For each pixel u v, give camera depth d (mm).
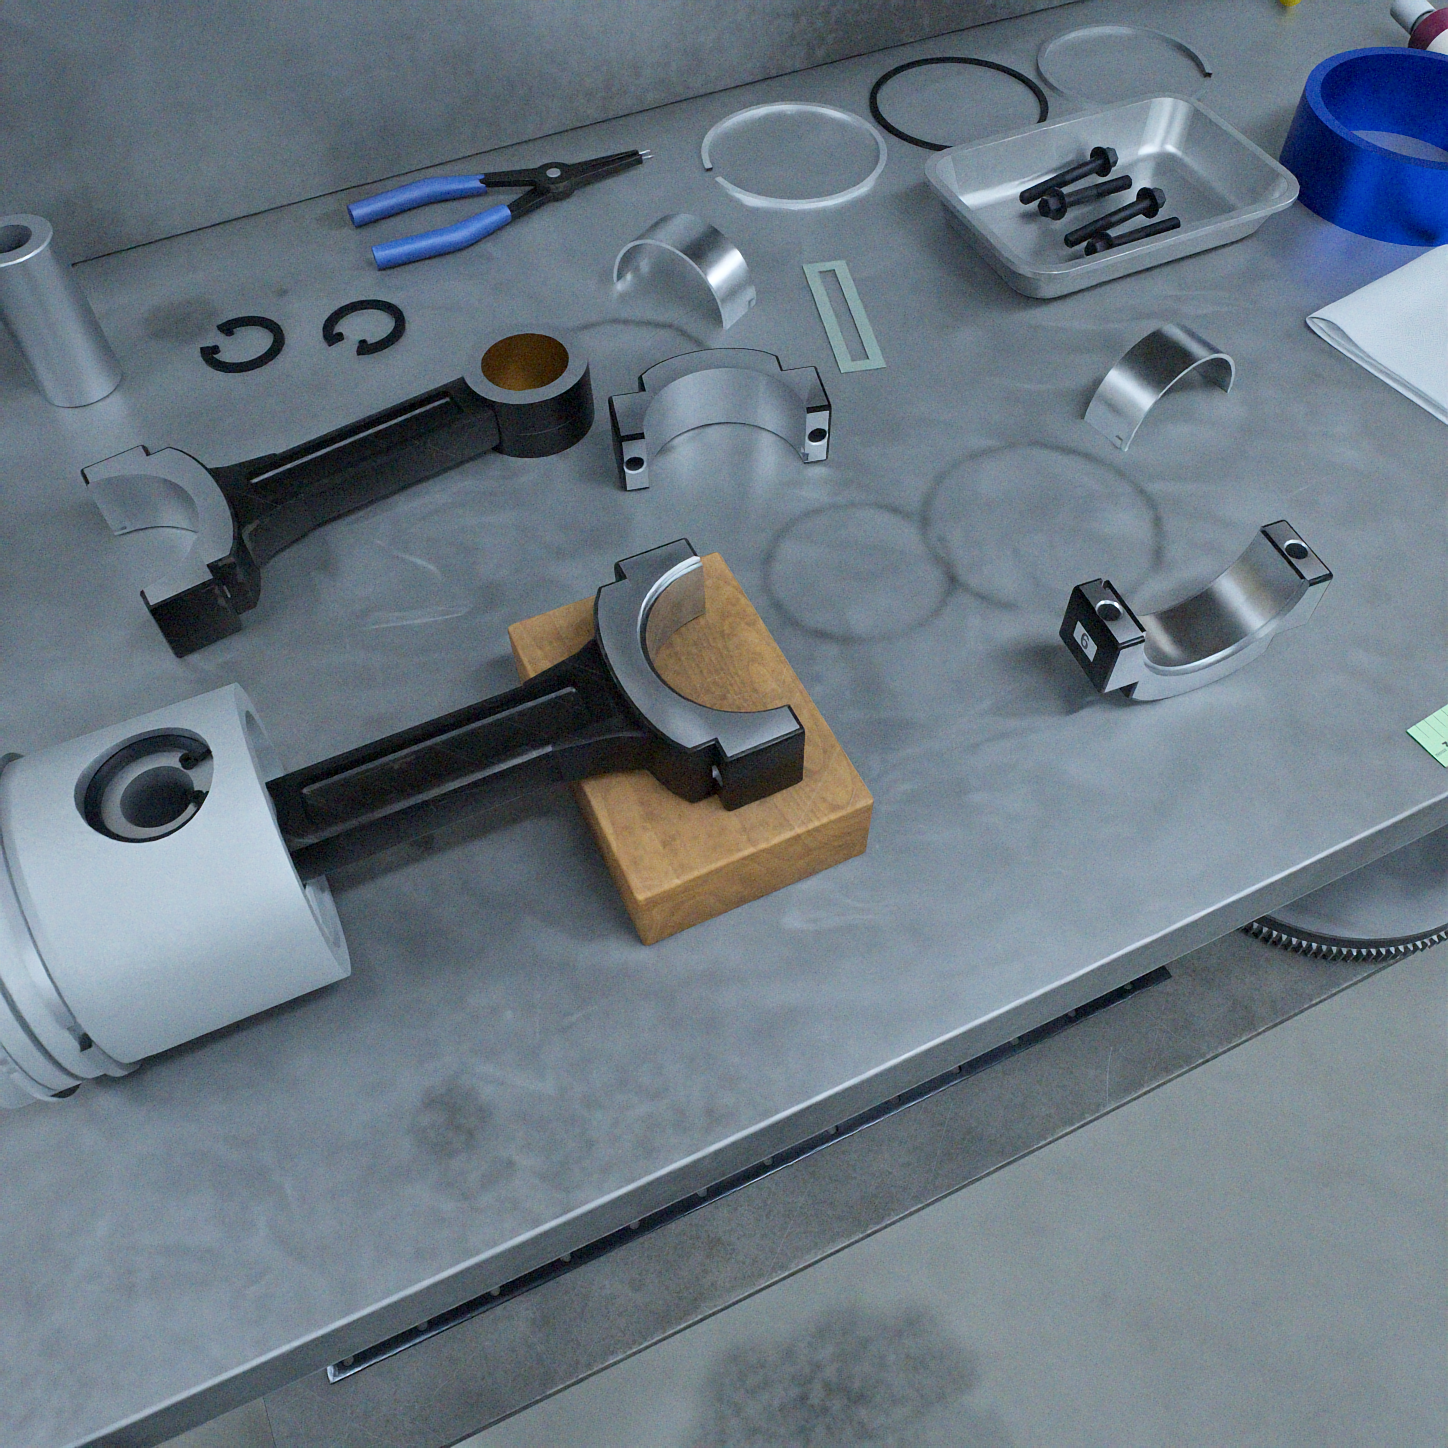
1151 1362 1177
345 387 622
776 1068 424
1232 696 509
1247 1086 1327
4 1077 361
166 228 691
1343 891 1192
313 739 502
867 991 439
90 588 549
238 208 700
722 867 427
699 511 571
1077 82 779
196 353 639
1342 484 577
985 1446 1140
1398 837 497
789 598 541
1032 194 693
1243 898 461
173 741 384
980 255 673
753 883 447
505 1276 415
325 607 541
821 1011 435
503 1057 427
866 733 501
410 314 654
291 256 685
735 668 472
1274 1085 1327
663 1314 1024
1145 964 471
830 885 463
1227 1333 1190
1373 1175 1272
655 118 759
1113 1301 1209
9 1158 409
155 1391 369
